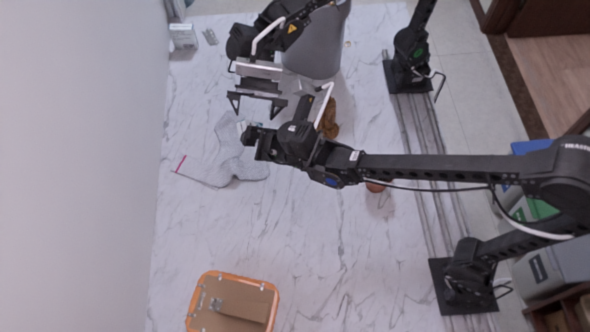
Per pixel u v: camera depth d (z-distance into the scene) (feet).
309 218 3.852
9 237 1.858
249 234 3.792
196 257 3.703
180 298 3.538
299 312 3.461
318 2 2.978
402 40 3.972
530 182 1.935
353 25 5.006
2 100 1.878
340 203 3.916
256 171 4.073
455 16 9.175
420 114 4.372
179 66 4.765
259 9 9.431
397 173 2.563
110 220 2.918
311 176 2.853
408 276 3.580
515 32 8.670
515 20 8.498
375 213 3.860
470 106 8.028
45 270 2.110
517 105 8.006
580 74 8.328
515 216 6.235
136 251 3.369
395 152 4.163
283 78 4.646
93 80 2.810
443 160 2.299
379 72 4.654
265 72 2.724
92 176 2.693
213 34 4.989
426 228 3.709
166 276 3.630
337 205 3.907
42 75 2.209
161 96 4.401
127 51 3.492
